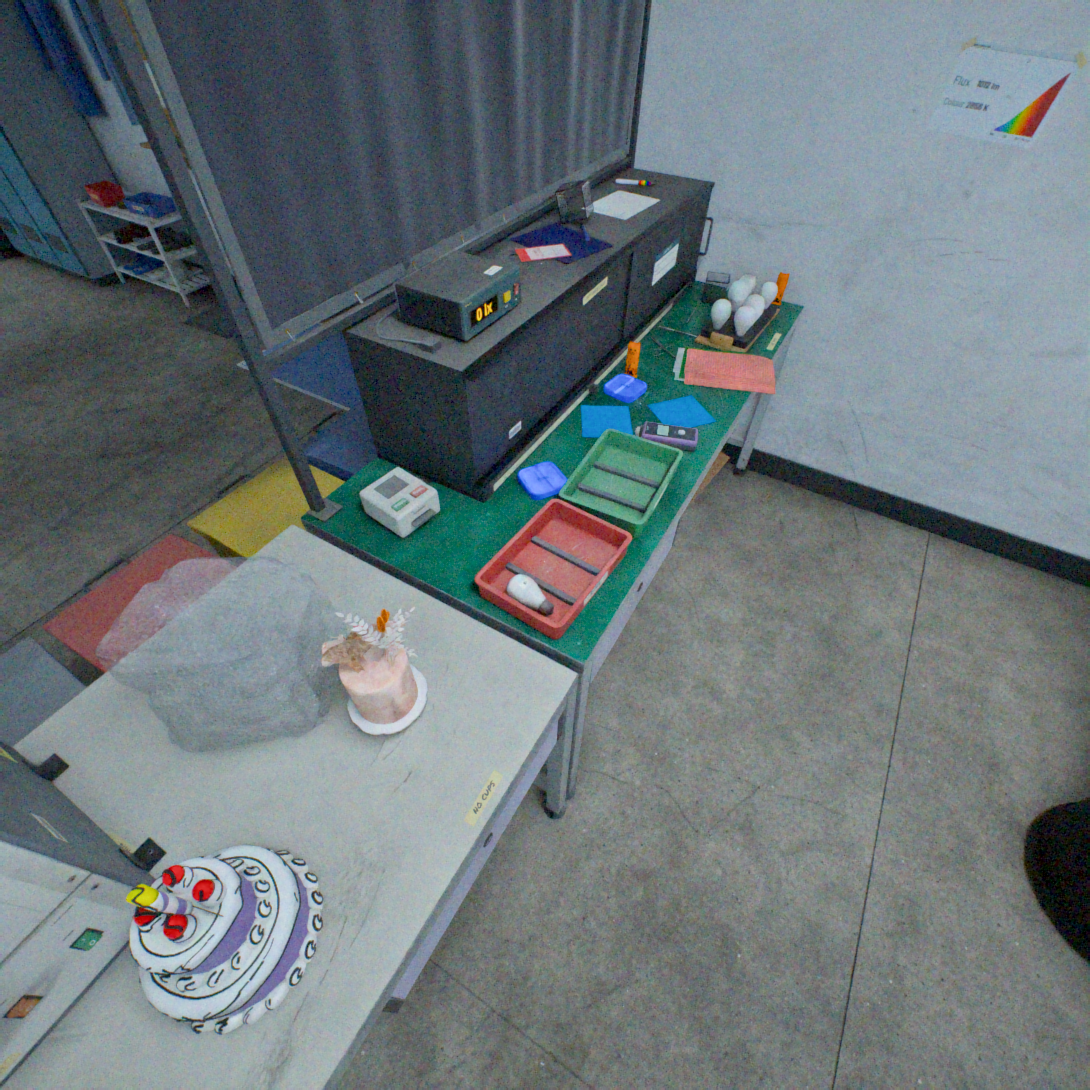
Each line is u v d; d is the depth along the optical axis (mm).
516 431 1291
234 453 2554
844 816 1539
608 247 1414
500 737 900
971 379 1853
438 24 1017
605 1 1434
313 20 827
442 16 1018
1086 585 2087
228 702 935
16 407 2773
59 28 2876
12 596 2004
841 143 1632
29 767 826
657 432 1398
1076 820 1371
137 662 983
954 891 1422
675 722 1716
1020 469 1955
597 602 1081
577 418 1483
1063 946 1348
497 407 1173
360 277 1095
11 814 571
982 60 1391
